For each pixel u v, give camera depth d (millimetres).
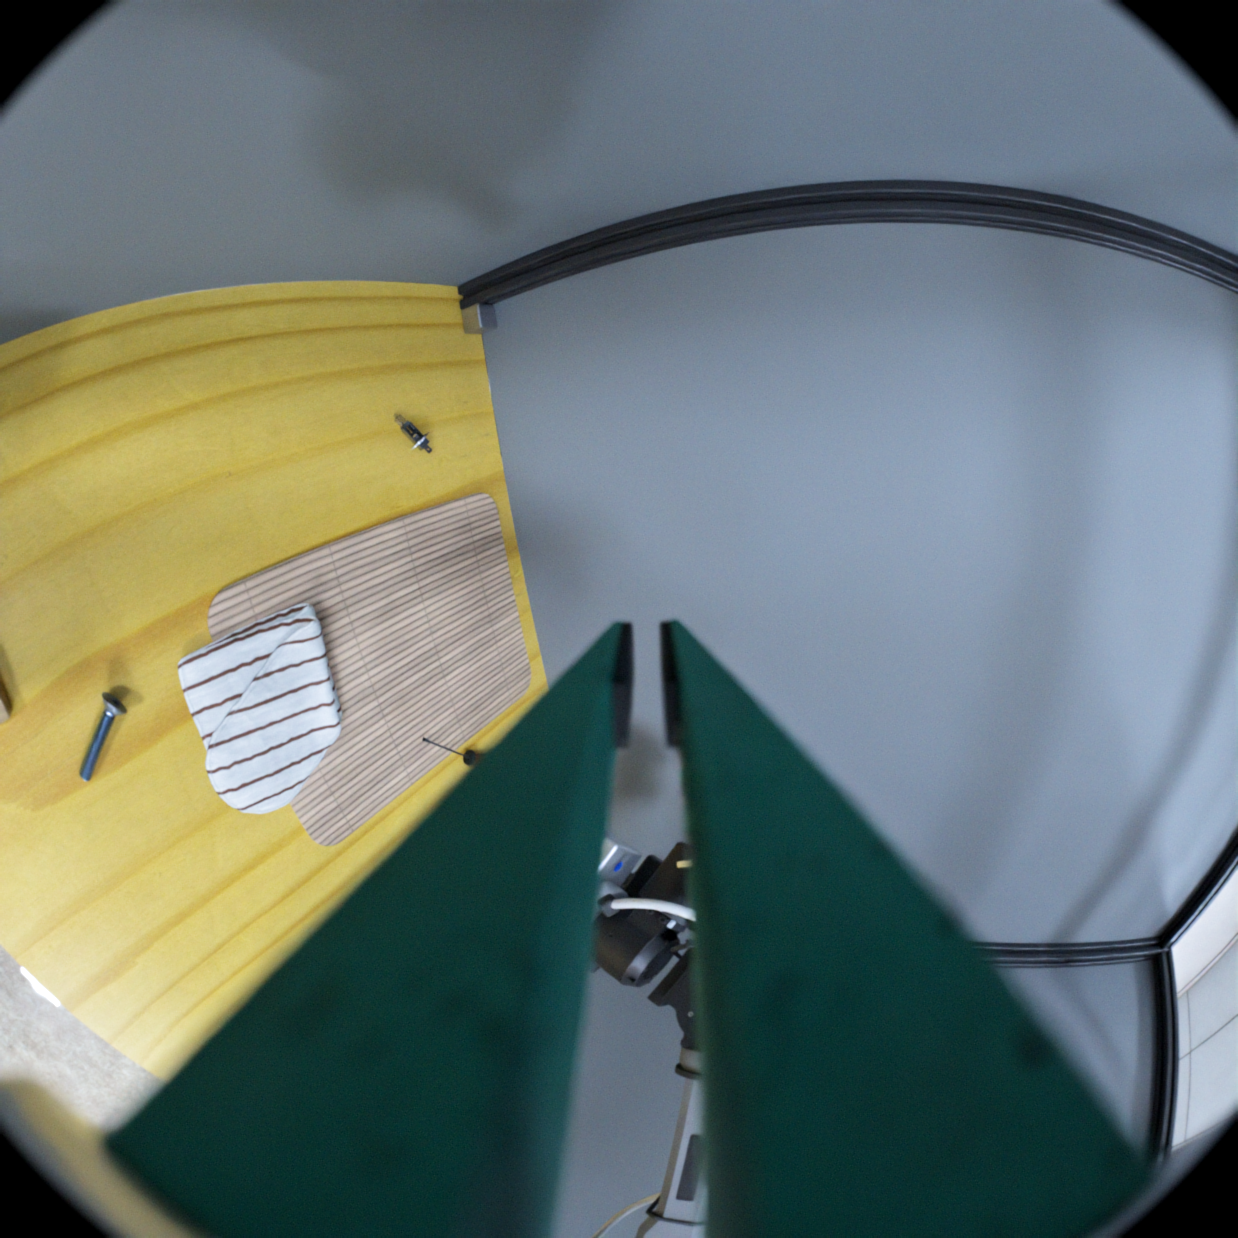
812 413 365
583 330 430
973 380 282
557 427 492
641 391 432
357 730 405
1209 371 130
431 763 485
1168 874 263
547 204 282
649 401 432
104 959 153
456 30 78
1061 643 313
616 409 452
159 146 61
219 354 249
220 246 175
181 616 260
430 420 448
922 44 64
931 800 439
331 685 370
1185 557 208
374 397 387
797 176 241
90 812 181
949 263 247
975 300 251
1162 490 208
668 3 74
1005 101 78
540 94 139
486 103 139
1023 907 409
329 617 375
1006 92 70
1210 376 131
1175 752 250
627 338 414
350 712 398
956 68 71
